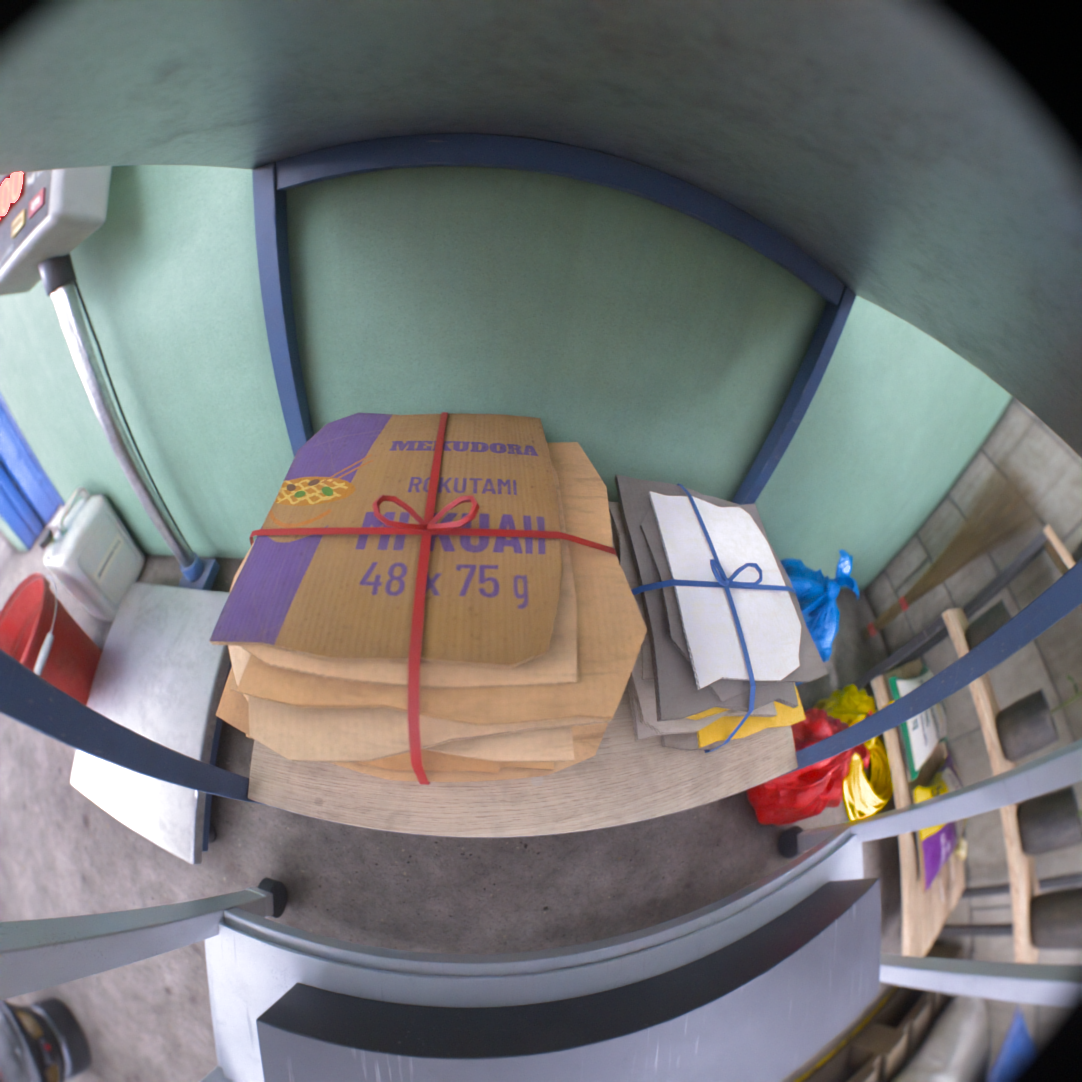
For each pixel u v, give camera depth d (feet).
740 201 0.497
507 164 0.601
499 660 0.812
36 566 1.911
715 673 1.013
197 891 0.952
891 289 0.325
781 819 1.286
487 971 0.671
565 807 1.066
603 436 1.677
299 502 1.077
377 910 1.196
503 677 0.828
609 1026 0.362
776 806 1.308
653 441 1.675
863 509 1.836
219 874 1.082
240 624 0.802
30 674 0.205
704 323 1.116
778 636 1.099
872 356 0.883
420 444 1.282
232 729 1.658
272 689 0.767
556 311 1.183
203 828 1.127
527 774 0.933
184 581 1.979
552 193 0.750
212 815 1.300
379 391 1.476
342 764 0.901
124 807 0.896
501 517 1.079
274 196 0.564
